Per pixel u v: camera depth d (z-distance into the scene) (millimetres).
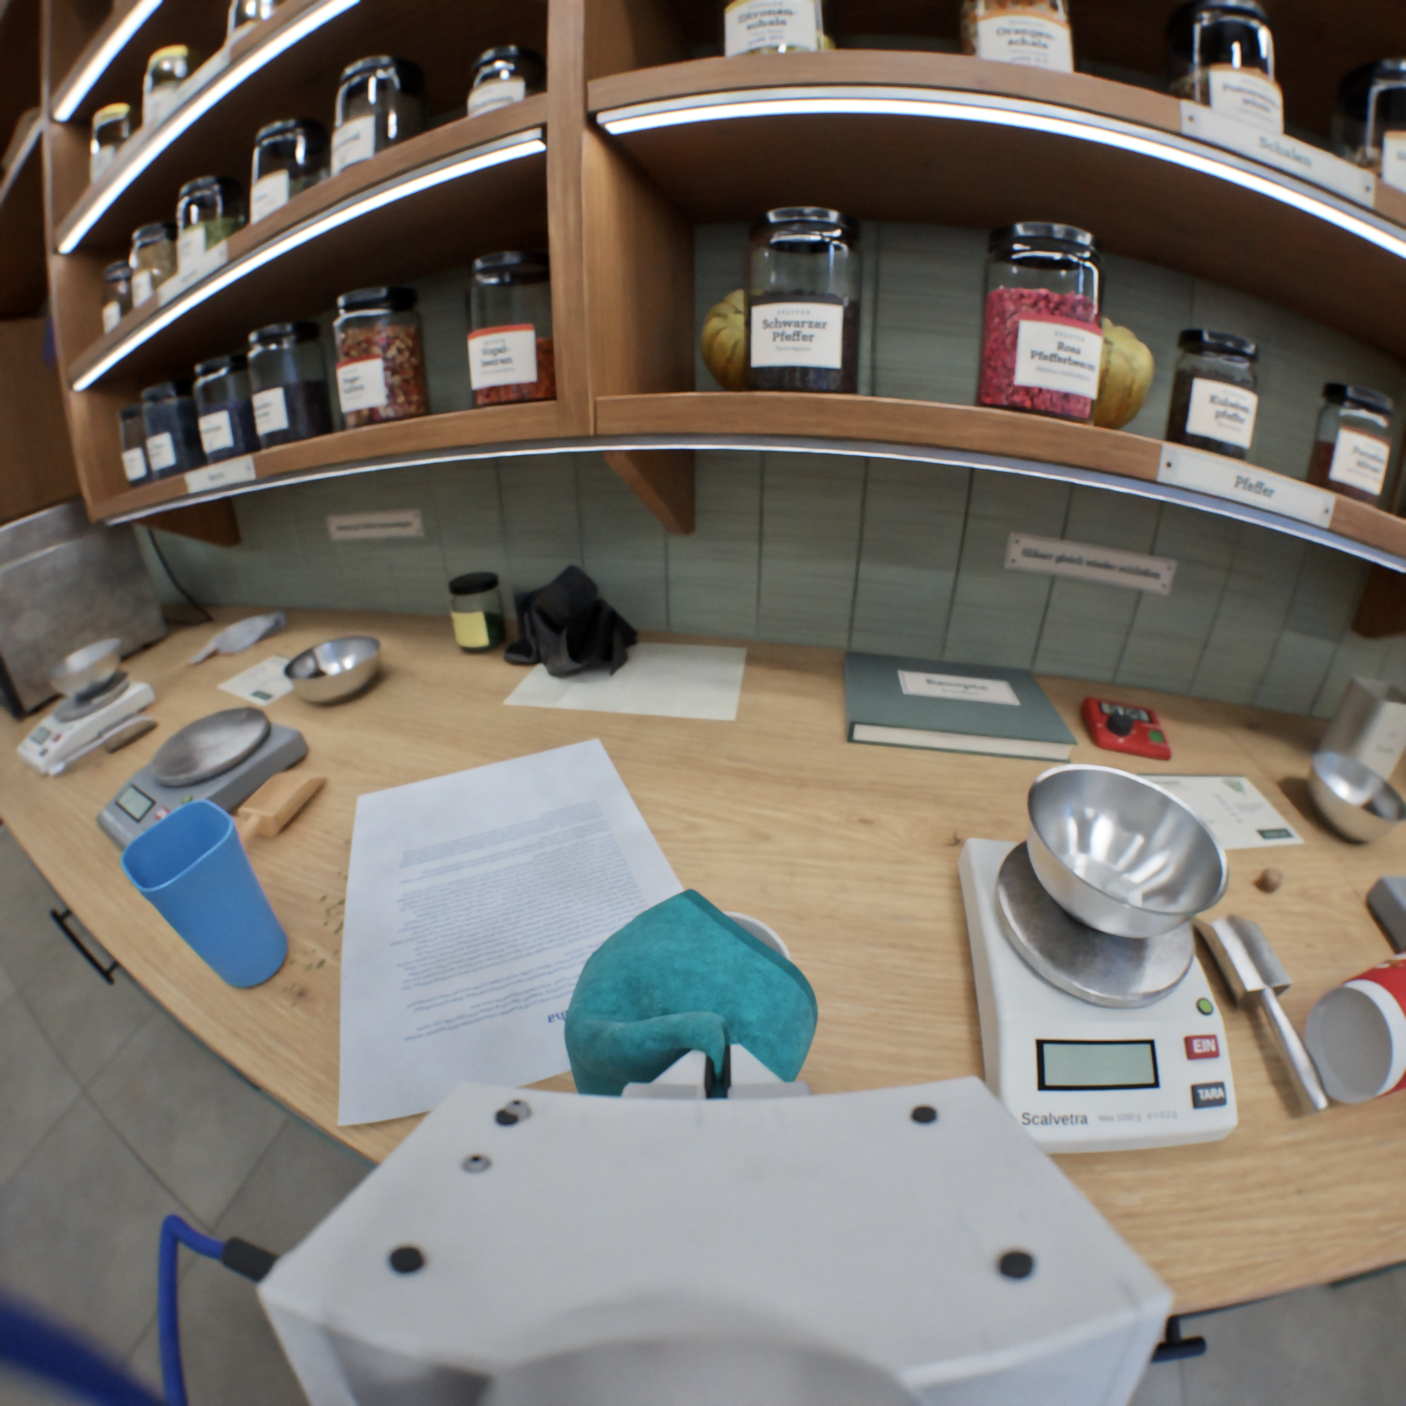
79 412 467
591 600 577
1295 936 239
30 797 365
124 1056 812
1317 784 322
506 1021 250
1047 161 230
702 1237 69
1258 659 486
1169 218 245
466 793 415
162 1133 692
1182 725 485
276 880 321
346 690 528
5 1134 506
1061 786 282
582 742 479
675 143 277
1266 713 502
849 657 577
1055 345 253
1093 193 253
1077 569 518
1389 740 319
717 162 308
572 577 561
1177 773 412
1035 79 160
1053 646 568
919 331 454
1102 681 568
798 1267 60
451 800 407
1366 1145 113
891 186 326
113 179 275
